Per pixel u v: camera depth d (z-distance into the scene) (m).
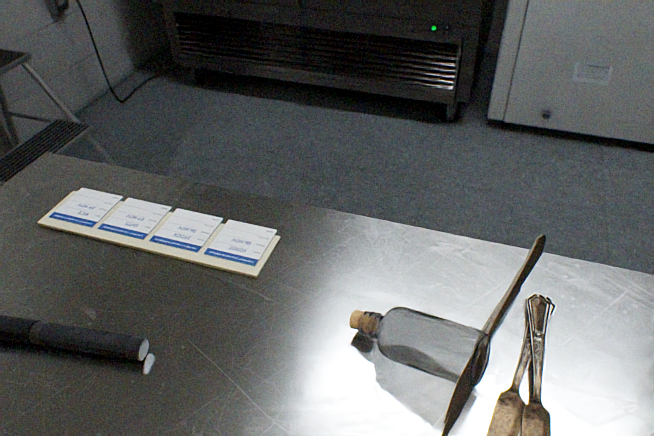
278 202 0.566
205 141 2.326
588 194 2.013
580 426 0.373
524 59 2.139
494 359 0.415
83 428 0.376
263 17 2.327
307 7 2.186
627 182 2.066
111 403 0.391
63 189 0.587
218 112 2.514
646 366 0.408
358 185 2.073
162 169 2.171
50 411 0.386
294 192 2.045
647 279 0.476
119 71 2.751
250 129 2.396
